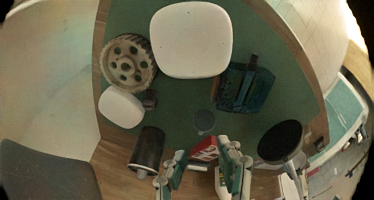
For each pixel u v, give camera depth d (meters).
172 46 0.141
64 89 0.482
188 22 0.118
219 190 0.407
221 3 0.117
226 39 0.126
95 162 0.362
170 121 0.293
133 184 0.381
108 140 0.444
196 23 0.118
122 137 0.399
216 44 0.132
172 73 0.169
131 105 0.227
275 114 0.240
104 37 0.161
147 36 0.161
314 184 0.746
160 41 0.137
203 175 0.536
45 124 0.318
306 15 0.433
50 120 0.346
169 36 0.132
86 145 0.397
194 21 0.116
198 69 0.159
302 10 0.423
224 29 0.118
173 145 0.378
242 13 0.120
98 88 0.249
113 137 0.413
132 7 0.129
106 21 0.144
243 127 0.283
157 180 0.094
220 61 0.147
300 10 0.436
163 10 0.111
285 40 0.130
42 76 0.294
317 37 0.512
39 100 0.310
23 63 0.146
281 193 0.646
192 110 0.259
